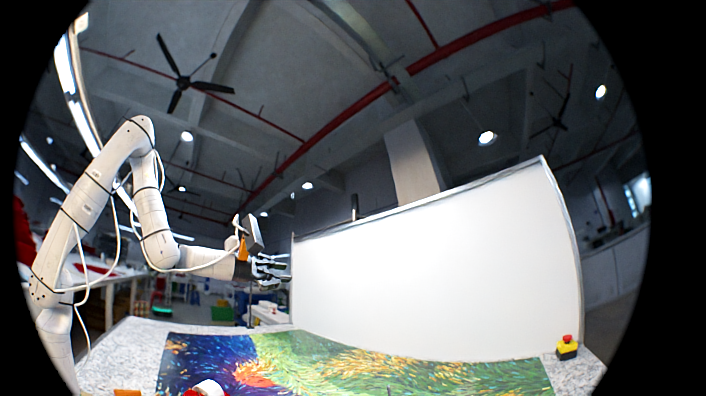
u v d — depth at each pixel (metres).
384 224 0.985
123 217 4.741
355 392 0.393
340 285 1.092
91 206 0.147
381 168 5.028
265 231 9.830
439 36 1.847
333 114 3.818
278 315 1.632
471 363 0.398
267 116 3.765
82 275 0.510
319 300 1.190
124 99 1.646
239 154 4.982
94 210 0.156
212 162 5.206
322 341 0.939
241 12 1.198
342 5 1.029
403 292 0.778
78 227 0.115
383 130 2.725
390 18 1.741
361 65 2.082
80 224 0.120
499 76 1.373
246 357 0.599
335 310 1.055
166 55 0.938
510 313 0.390
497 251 0.513
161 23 1.102
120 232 4.491
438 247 0.720
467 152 4.552
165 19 1.077
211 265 0.325
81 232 0.123
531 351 0.253
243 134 3.735
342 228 1.203
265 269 0.427
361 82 3.010
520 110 2.292
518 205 0.480
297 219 7.732
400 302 0.770
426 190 2.030
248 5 1.165
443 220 0.735
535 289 0.344
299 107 3.598
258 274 0.403
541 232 0.381
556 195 0.344
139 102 1.908
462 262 0.616
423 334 0.625
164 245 0.253
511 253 0.465
